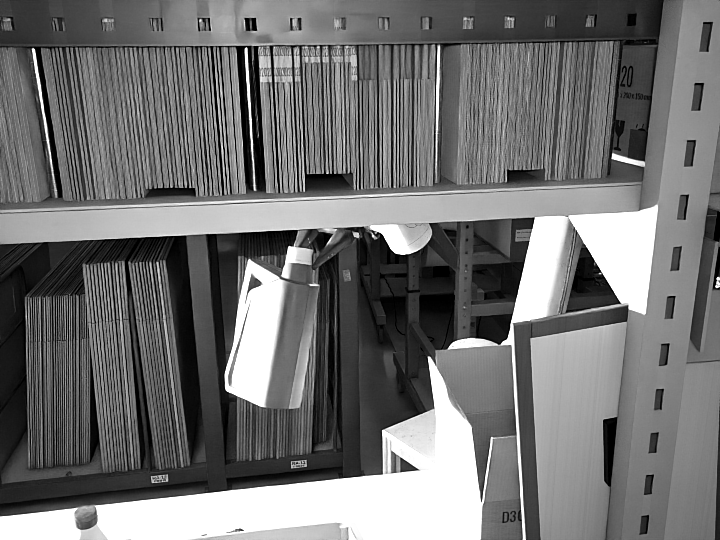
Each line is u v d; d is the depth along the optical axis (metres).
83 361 2.907
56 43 0.561
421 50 0.626
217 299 3.392
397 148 0.645
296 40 0.589
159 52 0.598
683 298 0.675
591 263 3.588
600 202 0.666
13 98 0.586
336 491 1.557
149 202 0.606
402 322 4.947
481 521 1.208
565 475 0.769
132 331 2.786
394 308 4.837
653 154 0.645
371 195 0.628
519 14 0.611
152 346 2.824
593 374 0.737
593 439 0.761
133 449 2.972
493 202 0.649
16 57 0.577
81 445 3.013
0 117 0.590
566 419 0.748
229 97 0.612
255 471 3.046
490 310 2.653
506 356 1.489
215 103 0.618
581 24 0.623
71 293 2.841
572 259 1.703
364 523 1.450
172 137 0.615
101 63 0.588
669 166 0.632
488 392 1.490
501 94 0.650
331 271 2.996
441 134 0.670
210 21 0.574
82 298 2.833
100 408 2.878
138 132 0.617
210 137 0.616
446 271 5.272
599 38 0.619
